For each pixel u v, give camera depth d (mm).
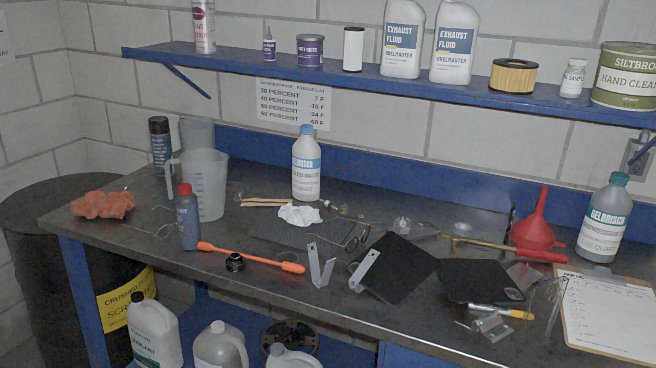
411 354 1021
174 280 2327
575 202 1376
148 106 1947
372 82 1218
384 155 1568
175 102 1881
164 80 1860
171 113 1913
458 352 939
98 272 1679
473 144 1471
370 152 1588
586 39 1242
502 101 1109
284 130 1728
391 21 1238
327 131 1659
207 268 1160
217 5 1635
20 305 2047
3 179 1865
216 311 2036
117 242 1250
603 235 1208
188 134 1865
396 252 1166
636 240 1350
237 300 2197
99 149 2168
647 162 1250
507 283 1104
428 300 1080
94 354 1594
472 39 1184
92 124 2121
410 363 1032
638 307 1078
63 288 1652
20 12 1797
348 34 1292
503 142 1432
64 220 1343
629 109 1063
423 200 1540
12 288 1995
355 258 1155
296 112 1673
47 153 2022
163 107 1917
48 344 1776
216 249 1213
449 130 1484
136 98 1956
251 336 1908
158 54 1456
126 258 1752
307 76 1285
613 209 1174
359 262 1144
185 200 1162
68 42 1983
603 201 1184
